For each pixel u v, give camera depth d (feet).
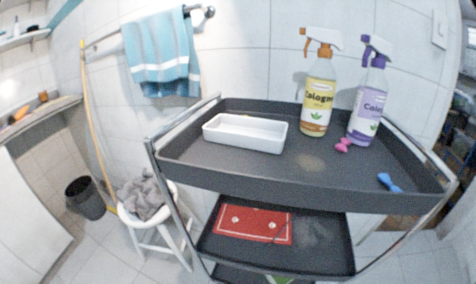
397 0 0.710
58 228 1.890
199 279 2.296
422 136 1.227
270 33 1.288
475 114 3.353
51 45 2.005
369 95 0.861
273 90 1.568
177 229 3.182
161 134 0.816
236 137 1.031
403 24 0.809
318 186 0.554
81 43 1.744
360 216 2.091
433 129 1.128
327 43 0.870
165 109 2.053
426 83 0.965
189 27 1.264
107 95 2.235
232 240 1.542
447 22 0.497
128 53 1.406
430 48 0.777
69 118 2.946
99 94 2.282
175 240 2.950
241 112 1.642
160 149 0.793
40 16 1.477
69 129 3.226
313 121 1.110
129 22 1.244
